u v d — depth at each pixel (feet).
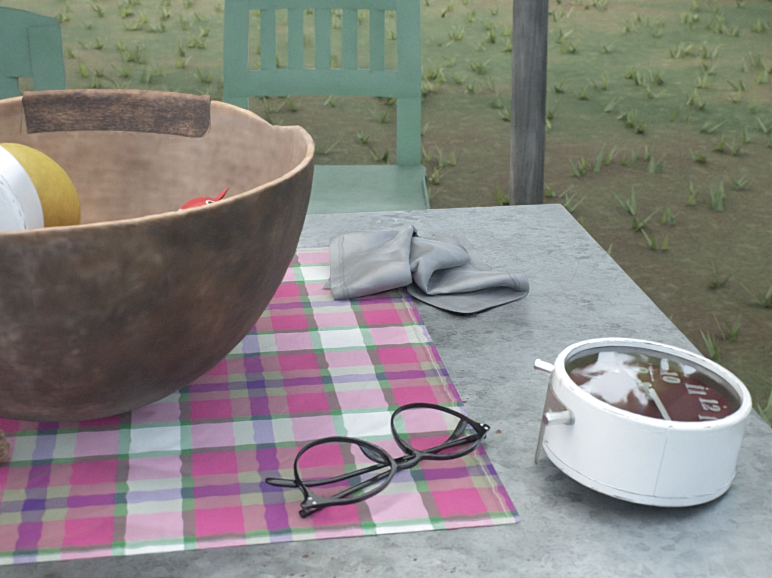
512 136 8.844
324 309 3.046
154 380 2.277
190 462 2.355
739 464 2.371
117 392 2.258
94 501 2.225
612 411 2.157
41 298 2.025
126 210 2.888
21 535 2.123
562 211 3.772
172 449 2.401
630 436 2.152
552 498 2.252
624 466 2.174
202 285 2.152
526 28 8.486
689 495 2.193
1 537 2.117
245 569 2.041
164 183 2.874
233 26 7.469
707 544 2.120
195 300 2.164
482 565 2.057
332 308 3.052
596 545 2.114
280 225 2.268
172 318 2.157
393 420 2.378
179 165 2.862
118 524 2.157
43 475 2.307
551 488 2.284
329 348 2.836
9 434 2.451
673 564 2.064
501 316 3.022
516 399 2.614
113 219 2.887
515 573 2.037
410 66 7.512
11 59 5.718
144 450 2.396
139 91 2.866
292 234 2.350
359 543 2.114
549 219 3.701
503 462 2.371
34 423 2.493
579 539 2.130
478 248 3.465
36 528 2.143
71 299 2.038
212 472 2.322
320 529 2.147
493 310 3.056
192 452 2.391
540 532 2.149
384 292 3.151
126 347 2.151
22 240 1.970
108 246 2.014
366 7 7.516
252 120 2.734
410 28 7.494
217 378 2.689
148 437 2.444
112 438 2.439
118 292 2.062
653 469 2.163
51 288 2.018
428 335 2.907
